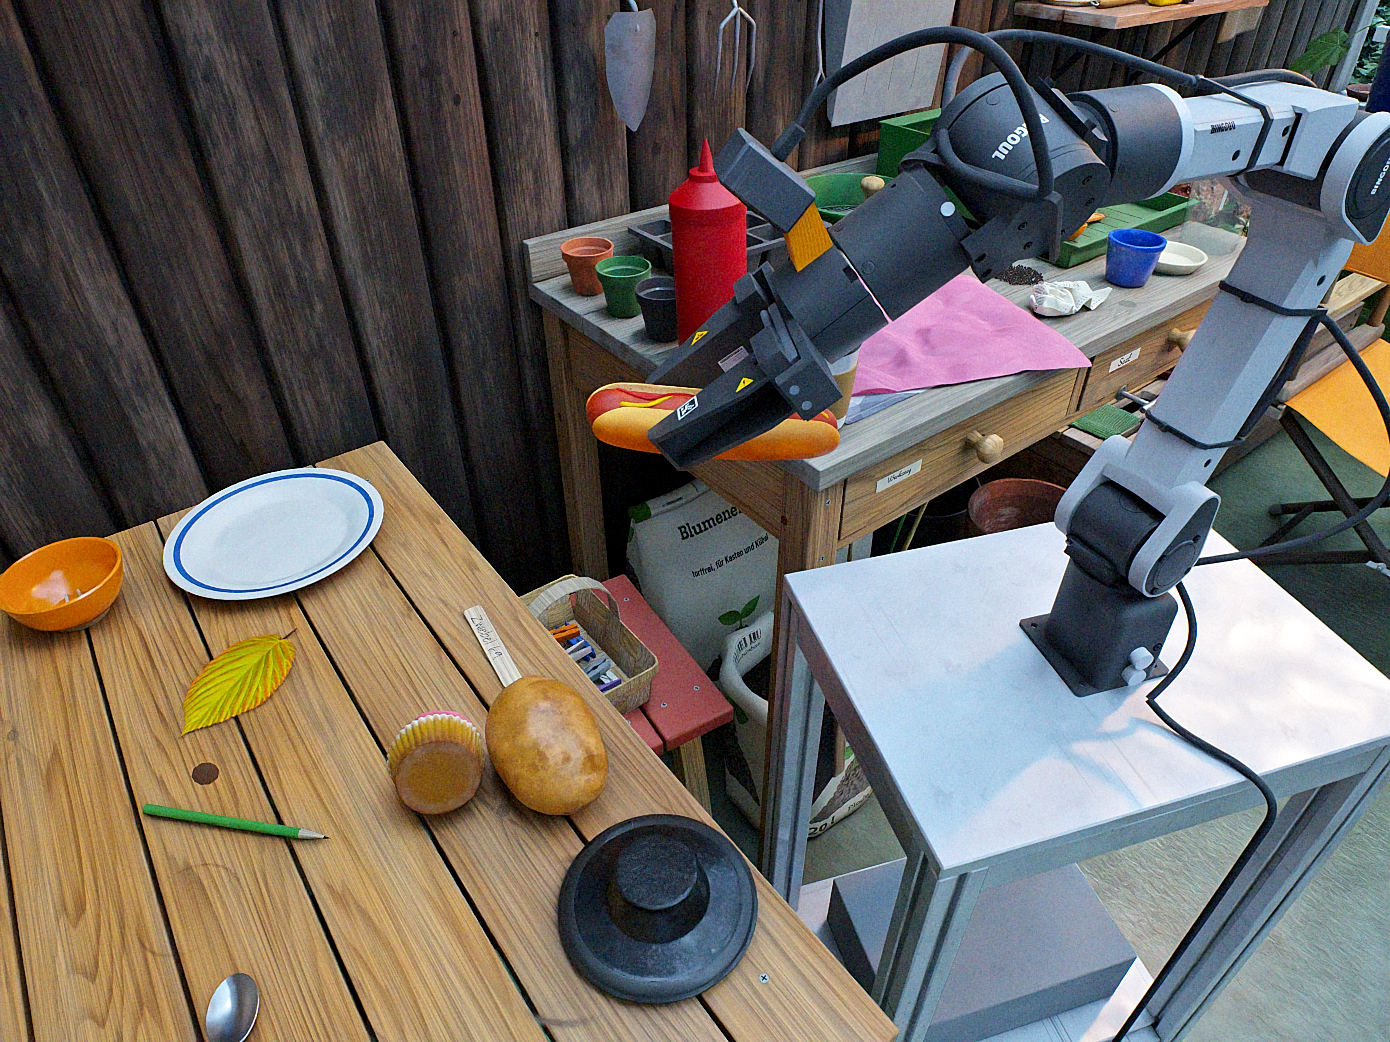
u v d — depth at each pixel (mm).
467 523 1342
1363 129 481
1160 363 1226
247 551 820
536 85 1072
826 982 510
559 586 1009
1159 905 1301
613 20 1036
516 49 1035
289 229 980
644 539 1371
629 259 1097
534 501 1405
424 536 847
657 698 1069
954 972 986
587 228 1192
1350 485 2152
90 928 536
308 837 582
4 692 690
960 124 414
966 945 1011
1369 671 722
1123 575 670
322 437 1126
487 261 1149
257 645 724
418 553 827
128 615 761
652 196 1255
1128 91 428
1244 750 661
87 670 709
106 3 786
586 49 1088
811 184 1368
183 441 1027
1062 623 726
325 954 524
